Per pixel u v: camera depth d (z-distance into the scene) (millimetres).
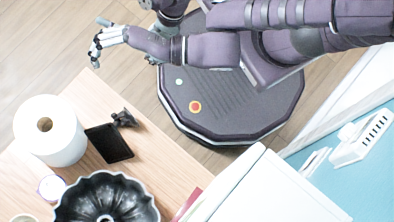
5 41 2437
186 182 1467
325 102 2499
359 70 2549
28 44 2443
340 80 2533
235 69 2231
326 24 989
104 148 1418
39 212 1417
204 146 2407
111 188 1434
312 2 981
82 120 1481
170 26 1298
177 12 1258
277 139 2443
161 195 1454
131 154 1429
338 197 797
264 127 2188
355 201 706
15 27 2456
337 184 864
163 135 1491
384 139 818
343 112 1282
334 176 927
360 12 942
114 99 1502
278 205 653
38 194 1427
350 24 954
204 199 741
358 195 715
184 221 773
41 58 2434
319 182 1000
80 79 1506
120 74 2448
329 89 2518
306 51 1277
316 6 974
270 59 1439
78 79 1506
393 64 2574
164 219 1440
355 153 845
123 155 1433
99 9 2509
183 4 1244
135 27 1103
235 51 1087
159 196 1453
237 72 2229
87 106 1491
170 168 1472
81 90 1499
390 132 818
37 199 1424
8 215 1409
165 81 2195
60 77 2421
